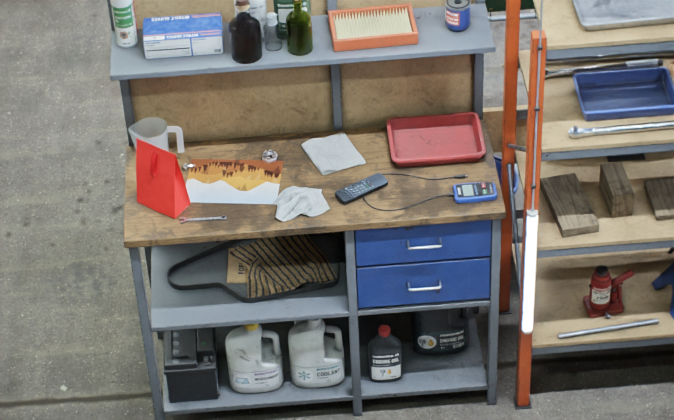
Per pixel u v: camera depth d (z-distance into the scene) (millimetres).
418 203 5521
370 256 5591
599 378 6166
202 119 5777
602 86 5535
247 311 5769
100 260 6718
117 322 6466
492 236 5572
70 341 6403
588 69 5576
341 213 5506
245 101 5741
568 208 5669
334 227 5472
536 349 5901
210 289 5853
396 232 5532
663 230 5625
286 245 5986
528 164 5360
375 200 5545
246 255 5951
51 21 7899
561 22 5155
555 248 5600
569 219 5629
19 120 7377
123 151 7198
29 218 6914
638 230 5630
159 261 5964
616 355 6244
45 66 7650
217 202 5567
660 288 6058
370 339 6211
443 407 6094
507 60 5671
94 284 6621
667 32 5098
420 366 6105
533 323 5957
